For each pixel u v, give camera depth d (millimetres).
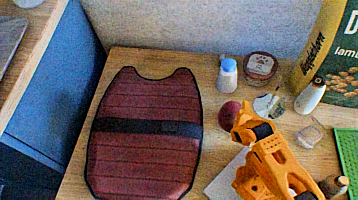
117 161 741
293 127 751
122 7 832
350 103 742
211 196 675
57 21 702
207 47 920
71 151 852
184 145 740
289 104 784
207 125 780
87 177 735
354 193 658
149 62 911
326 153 710
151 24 872
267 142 523
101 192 708
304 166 700
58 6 702
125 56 935
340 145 711
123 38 959
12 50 612
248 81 817
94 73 941
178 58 906
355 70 633
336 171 688
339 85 691
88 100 919
